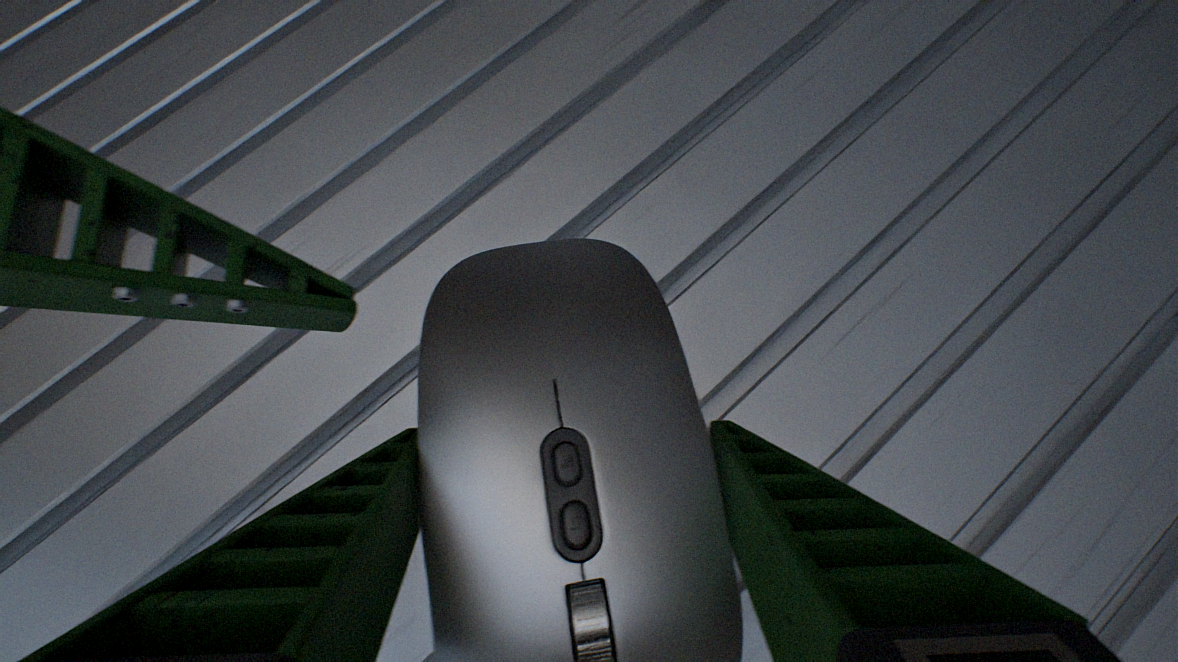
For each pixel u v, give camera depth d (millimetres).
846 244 256
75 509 251
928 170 265
